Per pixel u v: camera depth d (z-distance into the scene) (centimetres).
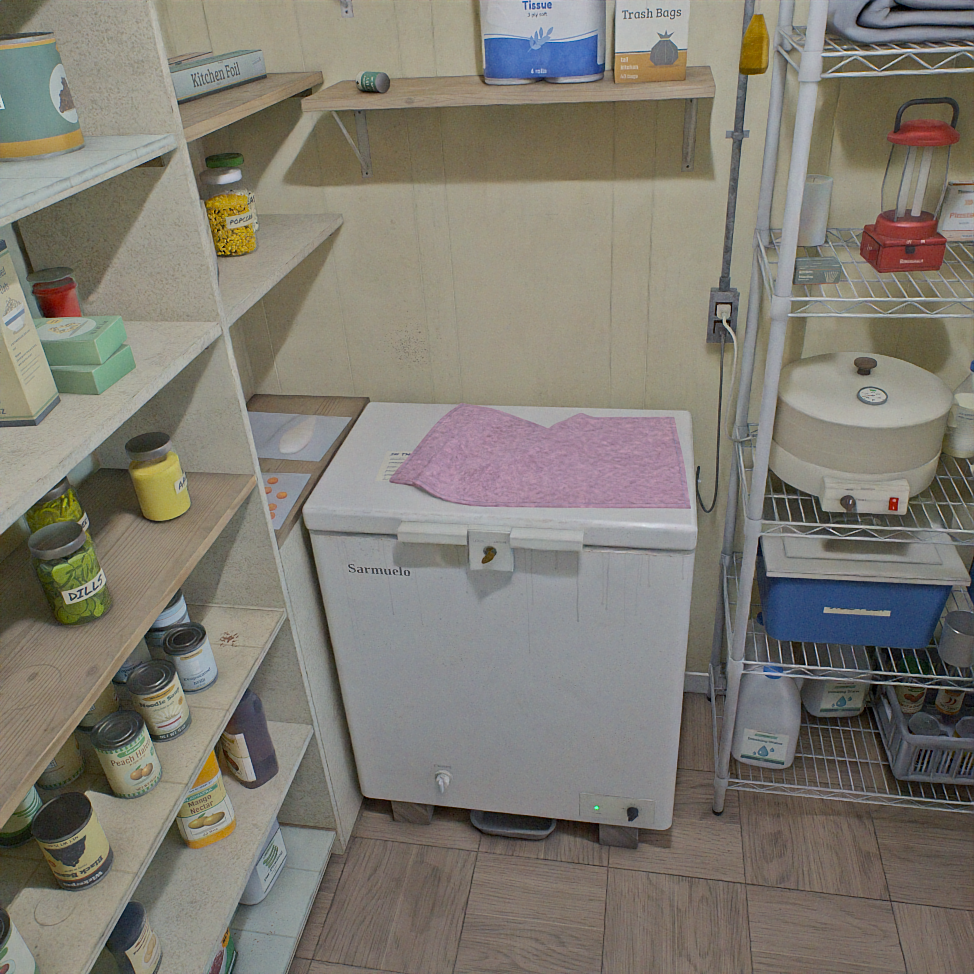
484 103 151.4
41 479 98.7
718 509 214.3
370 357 208.8
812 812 211.0
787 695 197.9
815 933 185.9
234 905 152.1
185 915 150.1
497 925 191.5
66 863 116.2
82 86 121.8
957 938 183.3
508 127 175.7
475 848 208.1
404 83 166.9
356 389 214.1
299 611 174.9
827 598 181.0
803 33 158.4
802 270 146.2
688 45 162.5
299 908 186.8
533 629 173.2
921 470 164.4
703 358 194.4
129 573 129.8
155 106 121.5
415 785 205.3
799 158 131.5
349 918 194.9
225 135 186.5
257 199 192.8
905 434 158.5
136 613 121.8
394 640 181.4
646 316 191.5
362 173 185.2
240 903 187.6
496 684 183.0
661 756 185.9
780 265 140.8
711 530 217.9
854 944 183.5
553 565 163.9
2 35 114.2
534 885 199.1
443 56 170.8
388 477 174.1
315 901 198.9
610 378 200.8
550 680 179.7
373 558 170.6
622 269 187.0
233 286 151.9
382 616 178.4
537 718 186.3
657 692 176.3
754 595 226.1
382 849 209.3
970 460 196.2
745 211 176.4
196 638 148.0
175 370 125.5
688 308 189.0
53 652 115.8
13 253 136.3
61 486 127.6
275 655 176.1
